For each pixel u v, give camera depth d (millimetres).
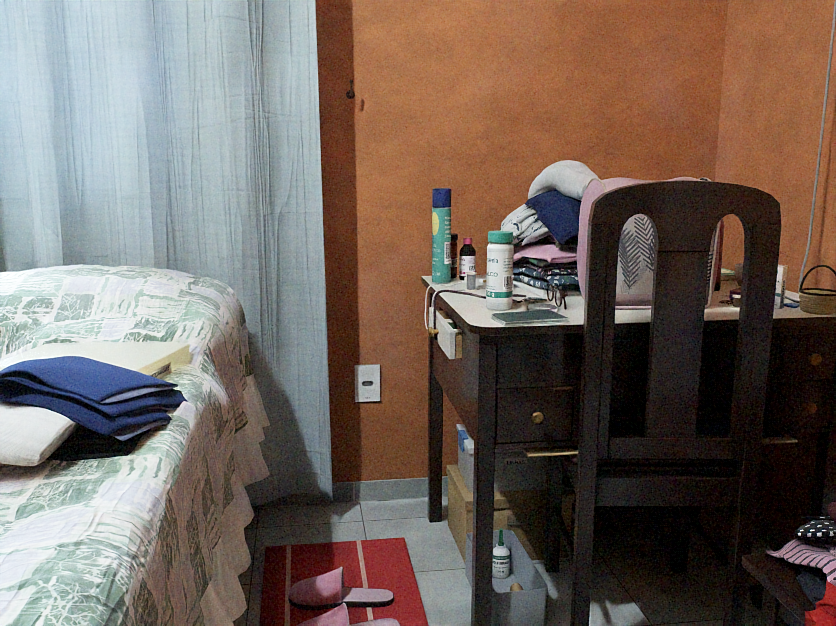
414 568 2172
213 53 2141
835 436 1841
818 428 1835
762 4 2256
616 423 1940
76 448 1128
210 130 2191
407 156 2392
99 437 1131
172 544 1025
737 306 1831
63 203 2160
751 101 2324
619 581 2106
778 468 2242
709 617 1943
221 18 2118
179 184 2240
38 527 909
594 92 2432
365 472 2571
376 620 1890
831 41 1911
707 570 2161
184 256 2281
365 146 2369
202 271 2293
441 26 2331
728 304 1879
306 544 2287
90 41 2144
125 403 1185
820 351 1794
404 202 2417
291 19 2200
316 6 2273
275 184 2275
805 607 1310
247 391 2041
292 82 2235
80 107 2171
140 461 1087
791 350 1784
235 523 1567
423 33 2328
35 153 2112
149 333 1646
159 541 969
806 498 2120
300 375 2403
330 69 2312
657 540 2327
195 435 1309
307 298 2350
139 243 2192
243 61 2152
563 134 2444
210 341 1672
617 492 1712
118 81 2116
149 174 2166
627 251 1783
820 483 1873
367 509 2530
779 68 2185
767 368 1644
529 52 2381
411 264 2458
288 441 2433
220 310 1851
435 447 2390
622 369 1736
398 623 1878
